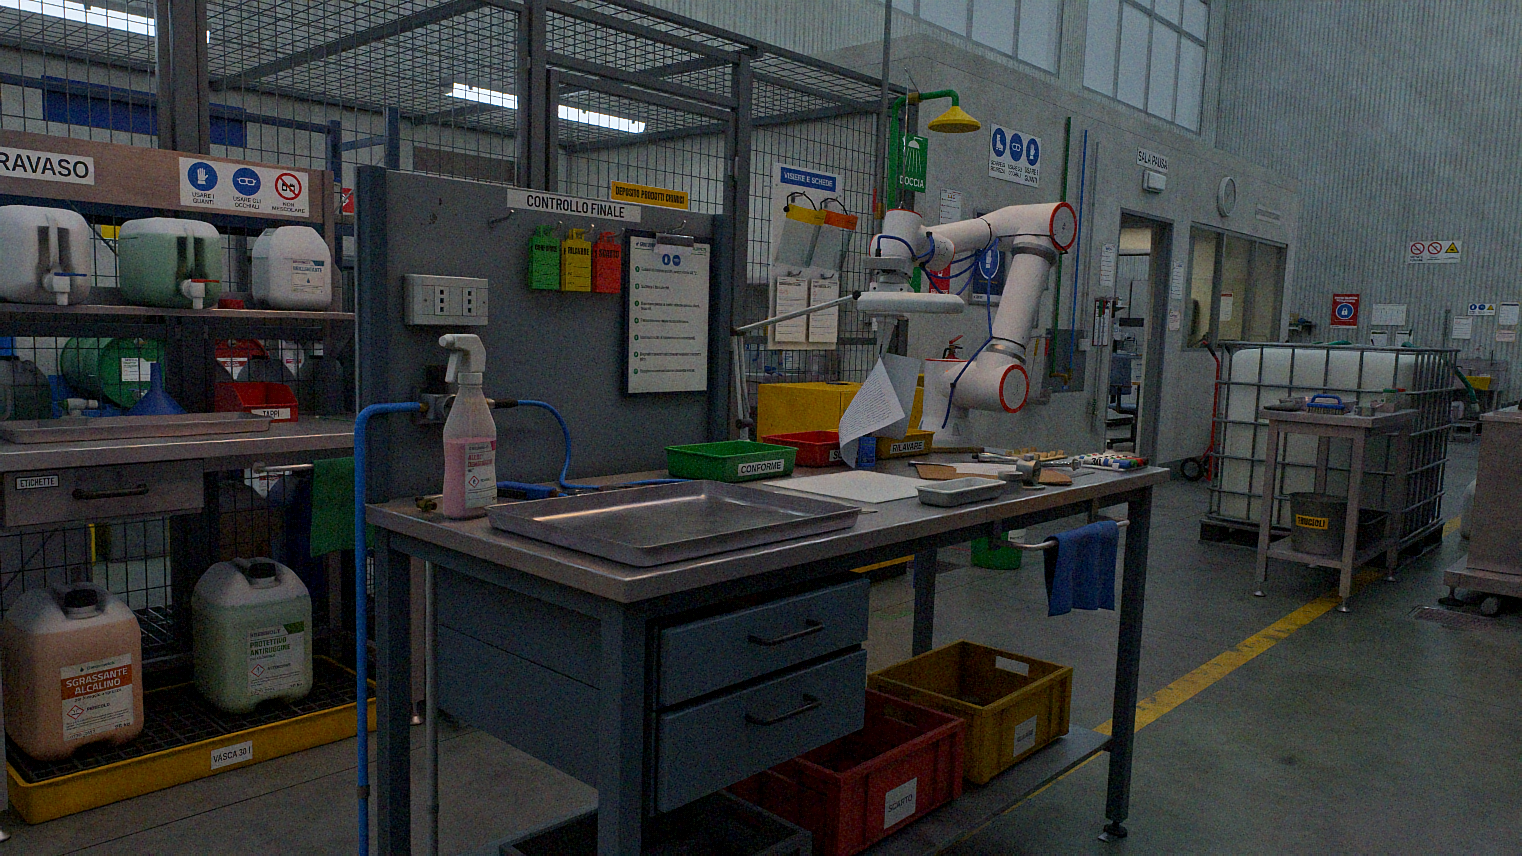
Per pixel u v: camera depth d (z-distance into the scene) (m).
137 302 2.762
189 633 3.151
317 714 2.824
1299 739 3.131
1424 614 4.643
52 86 3.186
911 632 4.097
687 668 1.331
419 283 1.649
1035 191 6.544
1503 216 14.037
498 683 1.554
